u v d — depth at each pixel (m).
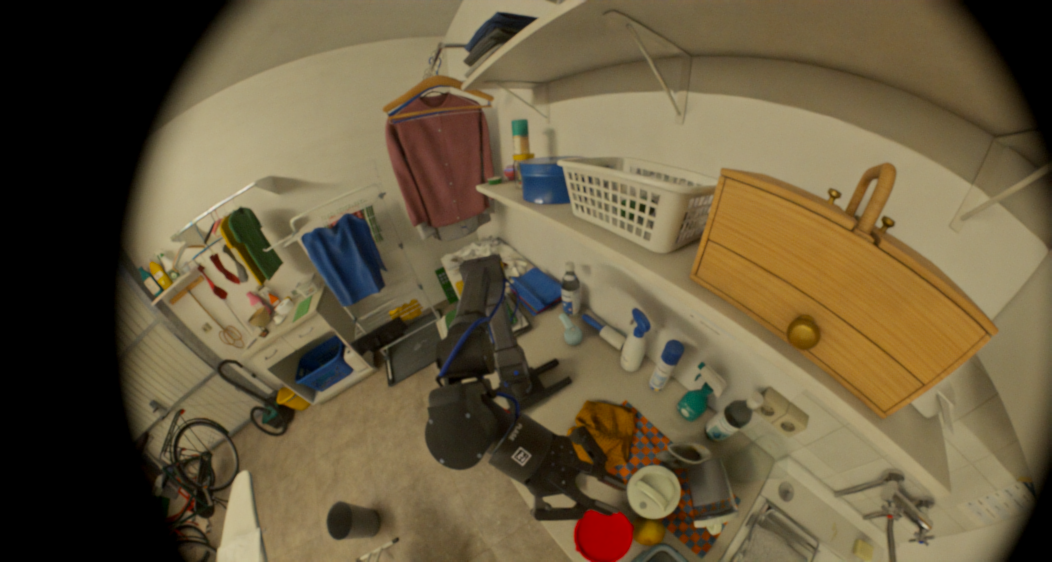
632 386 0.724
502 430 0.212
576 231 0.374
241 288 0.599
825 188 0.230
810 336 0.154
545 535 0.913
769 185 0.156
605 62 0.347
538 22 0.185
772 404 0.430
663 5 0.128
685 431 0.606
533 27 0.195
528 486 0.201
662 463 0.537
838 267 0.134
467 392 0.175
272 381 0.960
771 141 0.259
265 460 0.625
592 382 0.731
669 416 0.644
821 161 0.215
